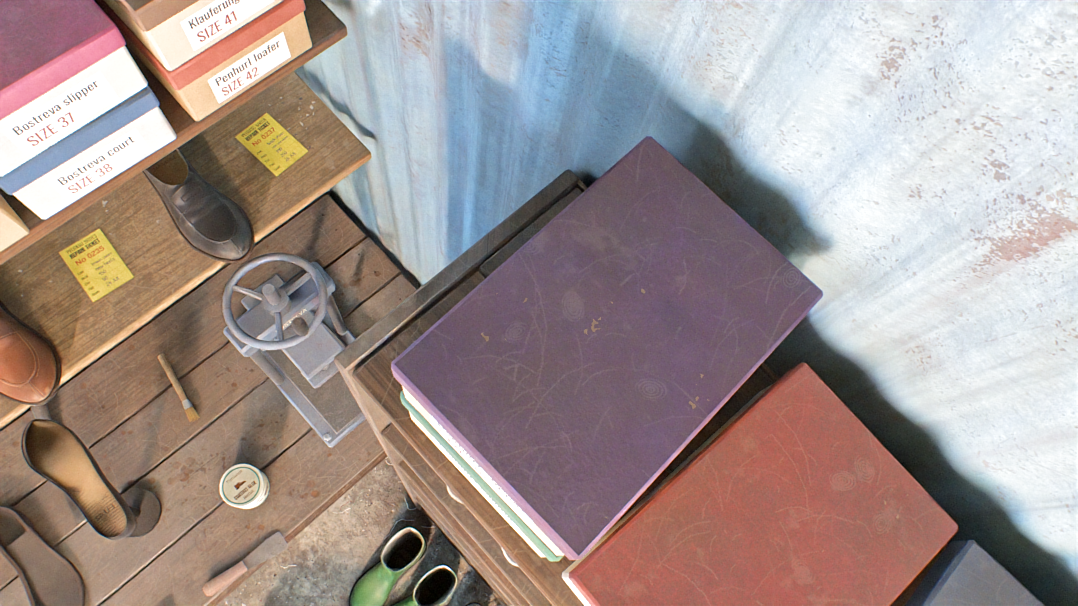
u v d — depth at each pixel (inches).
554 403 21.76
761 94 22.76
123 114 34.59
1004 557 29.16
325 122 54.56
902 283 23.10
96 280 49.34
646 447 21.63
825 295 26.94
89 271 49.48
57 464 58.97
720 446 26.08
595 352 22.36
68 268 49.45
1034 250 18.97
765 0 20.23
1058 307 19.51
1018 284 20.25
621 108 28.78
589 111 30.23
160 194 50.85
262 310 56.88
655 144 24.75
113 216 50.84
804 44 20.19
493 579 65.09
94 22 30.78
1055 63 15.62
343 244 75.22
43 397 45.95
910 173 20.18
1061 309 19.45
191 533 65.66
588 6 26.44
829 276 26.06
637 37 25.15
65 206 36.68
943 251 21.07
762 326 23.14
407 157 52.47
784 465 26.10
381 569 91.76
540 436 21.43
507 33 31.54
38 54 30.09
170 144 38.60
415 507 98.38
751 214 27.02
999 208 18.83
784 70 21.35
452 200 50.89
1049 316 19.86
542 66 30.66
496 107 36.70
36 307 48.47
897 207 21.56
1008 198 18.49
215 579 64.06
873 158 20.81
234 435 68.54
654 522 25.07
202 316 71.61
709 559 24.88
